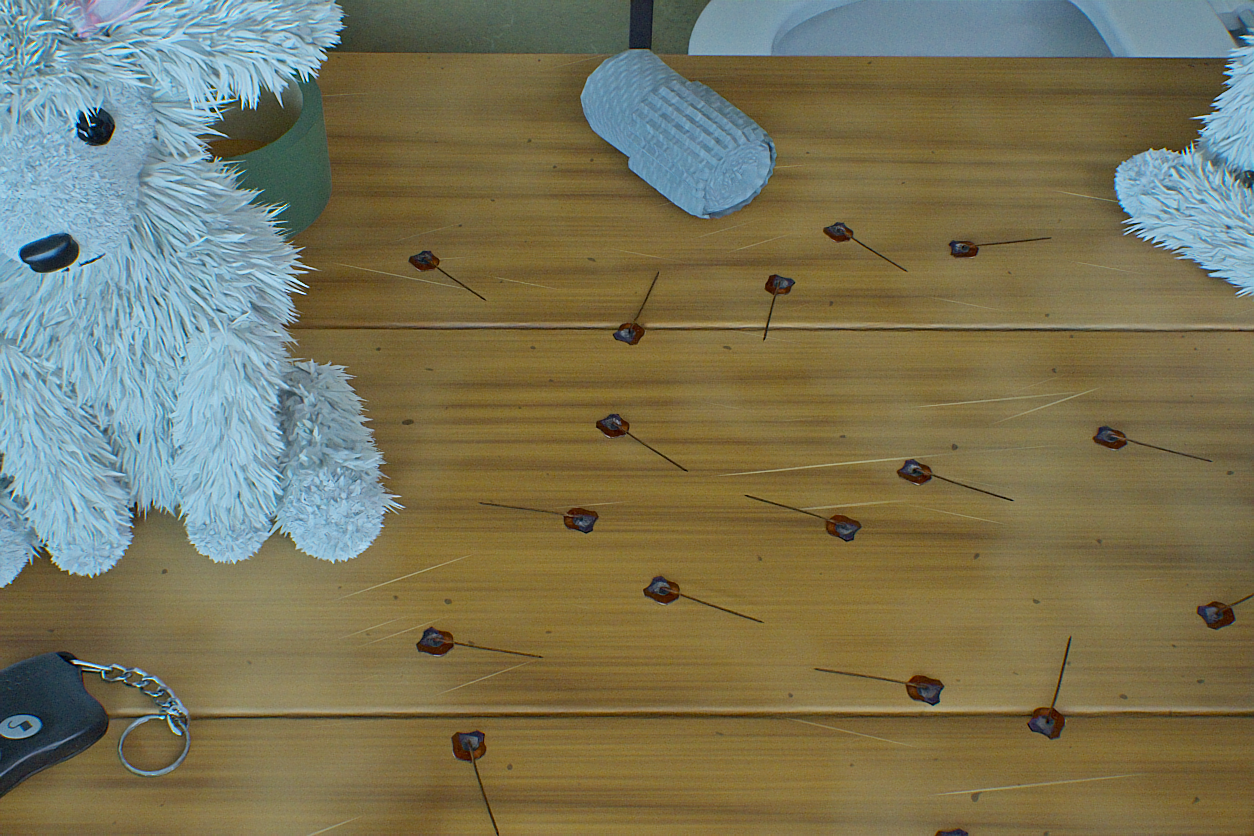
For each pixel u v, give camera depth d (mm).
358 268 815
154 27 575
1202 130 825
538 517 720
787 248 829
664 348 785
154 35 573
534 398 764
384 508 699
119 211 590
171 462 687
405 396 763
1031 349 789
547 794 635
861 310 803
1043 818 632
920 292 811
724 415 759
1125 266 825
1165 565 709
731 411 760
